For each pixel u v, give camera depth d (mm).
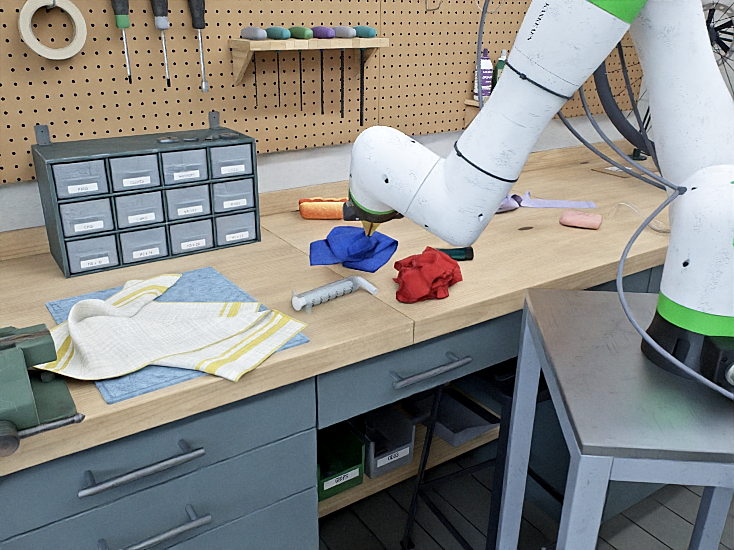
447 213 943
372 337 1039
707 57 934
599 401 826
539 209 1680
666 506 1992
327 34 1424
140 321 1018
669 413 803
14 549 858
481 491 2045
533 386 1191
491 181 909
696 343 866
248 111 1489
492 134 887
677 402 825
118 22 1252
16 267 1278
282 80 1510
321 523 1912
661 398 833
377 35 1608
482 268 1297
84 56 1268
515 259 1345
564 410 844
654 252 1415
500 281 1237
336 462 1821
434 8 1674
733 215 796
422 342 1157
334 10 1524
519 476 1270
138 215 1262
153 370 916
